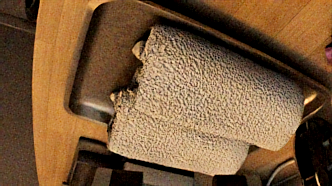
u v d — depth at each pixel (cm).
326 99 24.8
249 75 19.8
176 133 24.8
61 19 20.1
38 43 22.2
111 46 22.3
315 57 23.0
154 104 18.6
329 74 24.7
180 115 19.5
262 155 39.6
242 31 21.2
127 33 21.1
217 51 19.1
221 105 20.2
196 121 20.1
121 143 24.2
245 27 20.8
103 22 20.1
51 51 23.1
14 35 112.8
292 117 21.4
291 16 19.6
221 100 20.0
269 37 21.5
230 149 26.4
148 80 18.2
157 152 25.7
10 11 113.5
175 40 17.7
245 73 19.7
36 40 21.9
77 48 20.3
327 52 21.1
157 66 17.8
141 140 24.3
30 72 109.2
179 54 17.7
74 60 21.4
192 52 18.1
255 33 21.3
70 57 23.8
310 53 22.6
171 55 17.6
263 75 20.5
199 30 18.8
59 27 20.8
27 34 117.5
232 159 26.8
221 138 26.0
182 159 26.6
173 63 17.7
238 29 21.0
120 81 26.0
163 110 18.9
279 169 42.7
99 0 16.7
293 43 21.8
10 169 83.6
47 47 22.7
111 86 26.7
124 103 22.9
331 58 21.4
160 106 18.7
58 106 30.6
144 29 20.8
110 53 22.9
